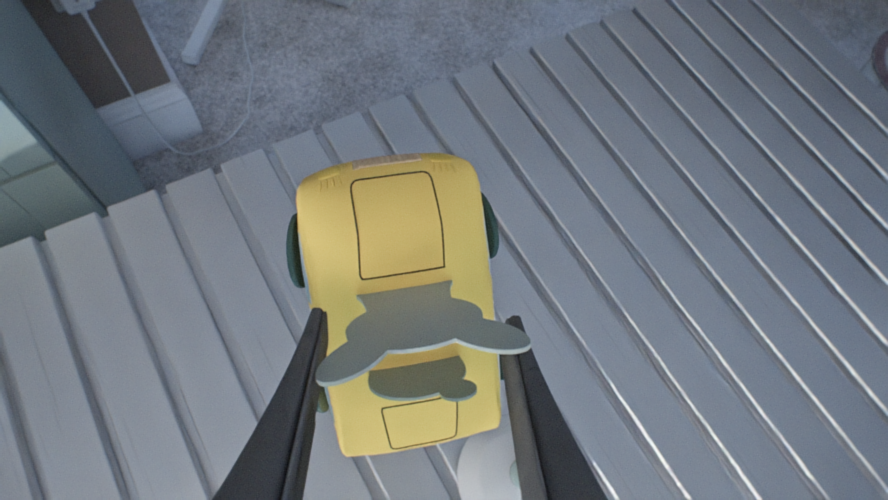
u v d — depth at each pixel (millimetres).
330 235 188
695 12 657
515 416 143
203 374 426
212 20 1469
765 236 536
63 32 996
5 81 519
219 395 421
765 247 530
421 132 543
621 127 572
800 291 514
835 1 1833
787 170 573
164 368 437
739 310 504
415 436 219
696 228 531
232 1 1549
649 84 601
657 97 595
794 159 580
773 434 461
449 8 1629
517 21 1637
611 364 465
